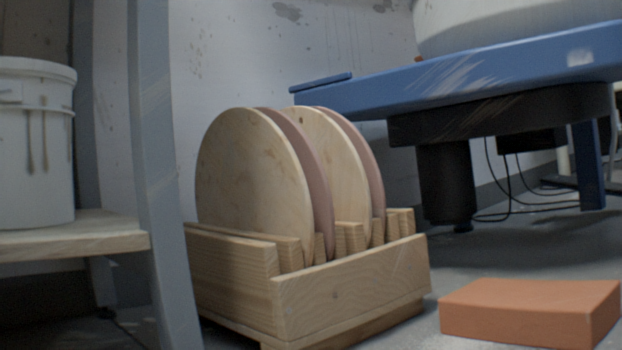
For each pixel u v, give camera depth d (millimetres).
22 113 475
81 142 730
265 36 1131
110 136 820
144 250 488
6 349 520
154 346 568
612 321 474
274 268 531
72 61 753
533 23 746
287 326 499
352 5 1365
